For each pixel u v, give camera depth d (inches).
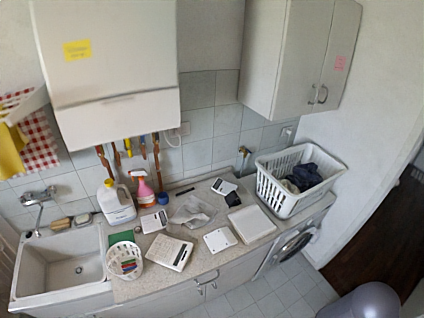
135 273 29.96
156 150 35.32
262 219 40.21
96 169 36.40
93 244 41.68
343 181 47.74
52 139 27.03
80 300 27.94
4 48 17.84
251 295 55.77
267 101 33.95
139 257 31.72
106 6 14.75
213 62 35.81
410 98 27.22
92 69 17.61
